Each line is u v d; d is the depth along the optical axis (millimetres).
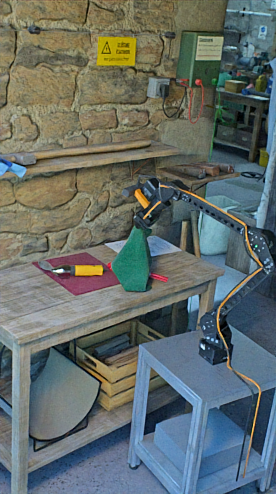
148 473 2701
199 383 2280
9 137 2420
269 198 4213
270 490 2663
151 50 2733
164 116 2928
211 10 2893
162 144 2802
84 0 2430
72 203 2749
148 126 2897
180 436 2554
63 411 2648
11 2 2234
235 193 6755
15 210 2555
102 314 2323
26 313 2243
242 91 8070
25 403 2238
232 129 8307
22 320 2195
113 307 2351
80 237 2839
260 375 2365
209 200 5113
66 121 2566
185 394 2273
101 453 2791
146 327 3046
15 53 2304
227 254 4860
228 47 10541
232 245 4804
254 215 4562
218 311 2351
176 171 2978
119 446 2845
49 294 2396
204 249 4990
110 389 2694
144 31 2685
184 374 2325
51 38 2384
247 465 2580
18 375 2175
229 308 2341
